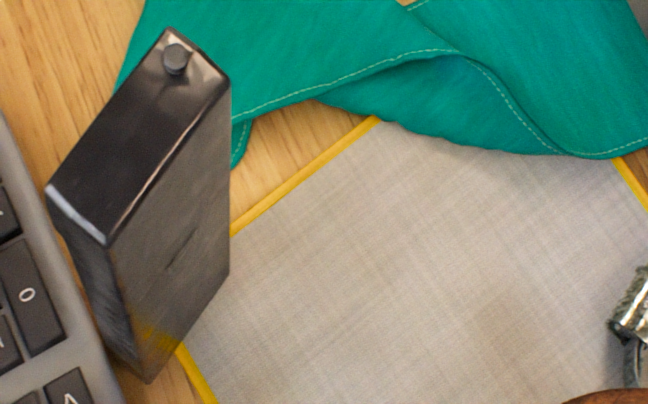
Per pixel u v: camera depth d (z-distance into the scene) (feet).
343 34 1.683
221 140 1.163
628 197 1.663
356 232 1.652
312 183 1.670
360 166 1.676
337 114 1.704
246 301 1.630
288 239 1.650
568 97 1.691
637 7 4.360
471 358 1.609
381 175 1.672
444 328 1.619
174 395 1.608
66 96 1.712
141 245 1.128
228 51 1.694
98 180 1.045
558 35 1.714
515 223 1.655
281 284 1.635
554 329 1.618
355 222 1.656
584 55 1.701
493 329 1.619
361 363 1.608
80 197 1.044
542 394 1.597
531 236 1.650
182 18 1.705
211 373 1.606
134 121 1.056
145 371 1.516
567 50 1.707
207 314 1.625
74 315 1.590
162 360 1.565
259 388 1.601
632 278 1.635
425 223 1.655
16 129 1.701
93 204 1.042
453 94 1.667
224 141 1.176
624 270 1.638
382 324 1.621
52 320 1.567
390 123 1.691
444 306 1.627
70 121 1.703
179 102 1.061
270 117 1.703
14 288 1.576
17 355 1.553
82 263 1.181
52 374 1.569
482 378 1.603
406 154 1.680
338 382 1.602
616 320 1.572
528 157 1.678
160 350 1.513
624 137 1.664
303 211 1.660
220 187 1.277
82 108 1.708
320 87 1.662
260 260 1.643
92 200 1.042
